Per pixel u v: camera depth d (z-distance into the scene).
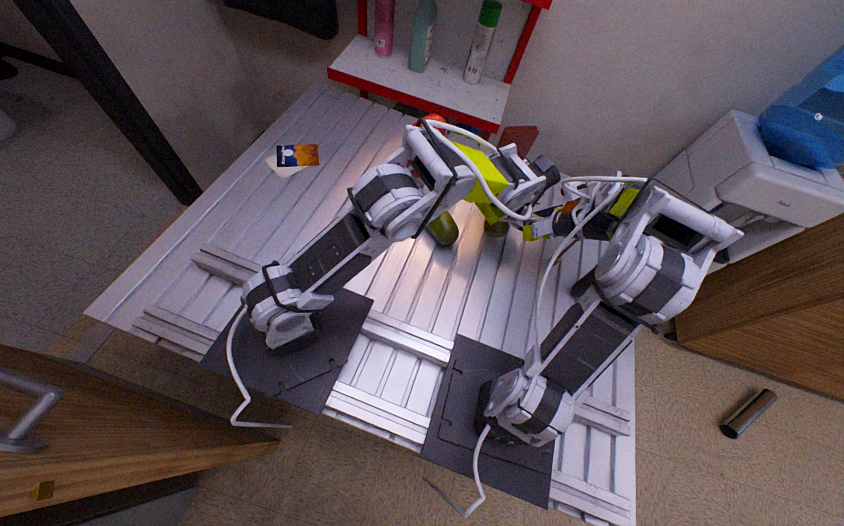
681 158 1.197
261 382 0.477
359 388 0.537
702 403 1.559
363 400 0.493
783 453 1.502
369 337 0.581
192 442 0.658
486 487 1.243
